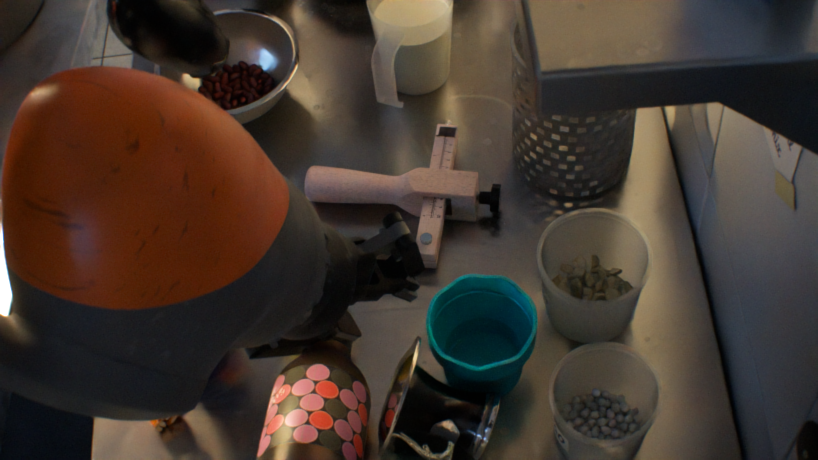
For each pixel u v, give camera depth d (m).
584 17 0.451
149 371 0.518
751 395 0.989
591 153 1.135
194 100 0.510
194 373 0.539
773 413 0.918
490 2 1.374
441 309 1.062
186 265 0.502
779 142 0.841
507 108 1.274
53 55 1.386
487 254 1.163
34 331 0.516
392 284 0.772
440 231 1.158
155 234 0.490
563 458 1.028
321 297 0.668
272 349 0.762
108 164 0.481
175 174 0.490
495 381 1.027
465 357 1.093
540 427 1.048
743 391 1.017
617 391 1.063
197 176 0.497
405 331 1.118
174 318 0.510
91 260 0.491
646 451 1.025
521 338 1.068
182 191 0.492
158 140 0.486
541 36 0.446
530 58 0.446
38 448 1.701
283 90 1.257
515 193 1.205
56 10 1.435
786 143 0.824
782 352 0.883
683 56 0.436
